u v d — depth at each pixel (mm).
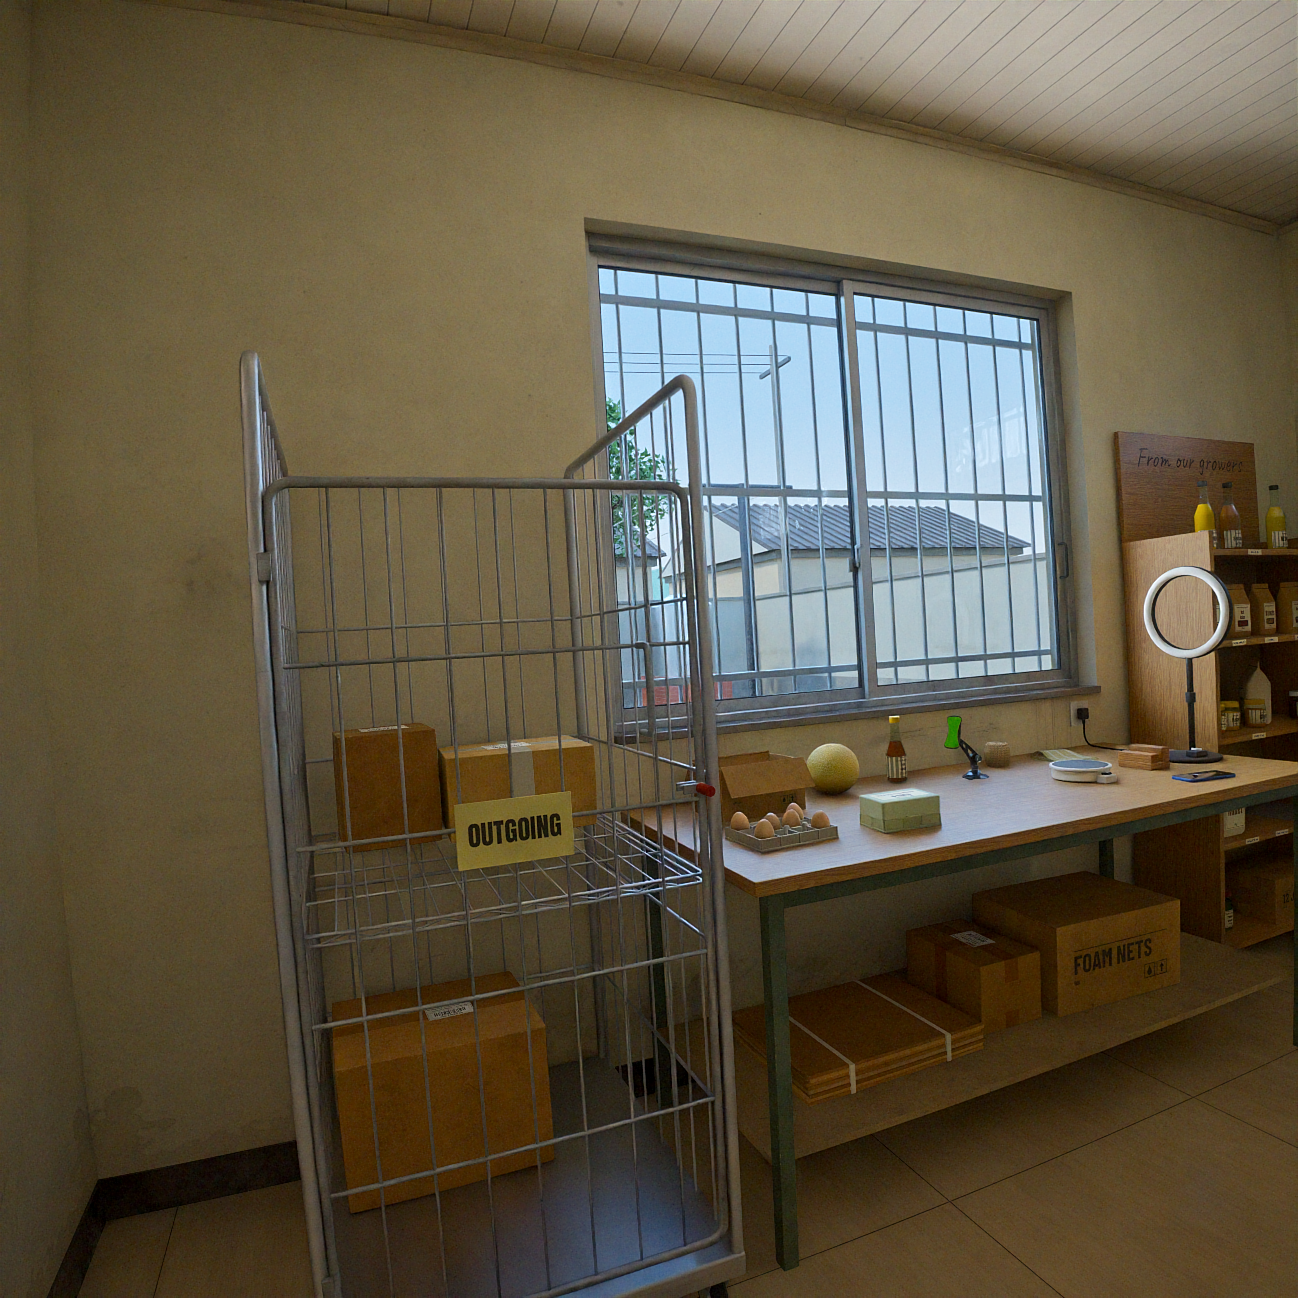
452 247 2025
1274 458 3206
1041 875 2720
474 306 2045
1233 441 3055
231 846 1840
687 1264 1350
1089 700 2803
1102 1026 1957
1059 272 2771
